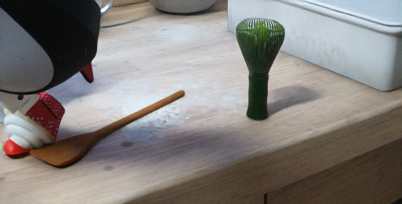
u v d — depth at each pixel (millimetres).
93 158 649
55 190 586
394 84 829
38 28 314
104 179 607
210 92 827
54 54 328
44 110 593
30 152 640
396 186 956
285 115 756
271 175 686
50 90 833
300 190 811
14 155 652
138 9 1258
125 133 707
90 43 345
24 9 306
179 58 960
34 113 582
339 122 736
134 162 642
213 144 682
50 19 316
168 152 663
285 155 688
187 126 726
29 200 567
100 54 980
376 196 929
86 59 356
